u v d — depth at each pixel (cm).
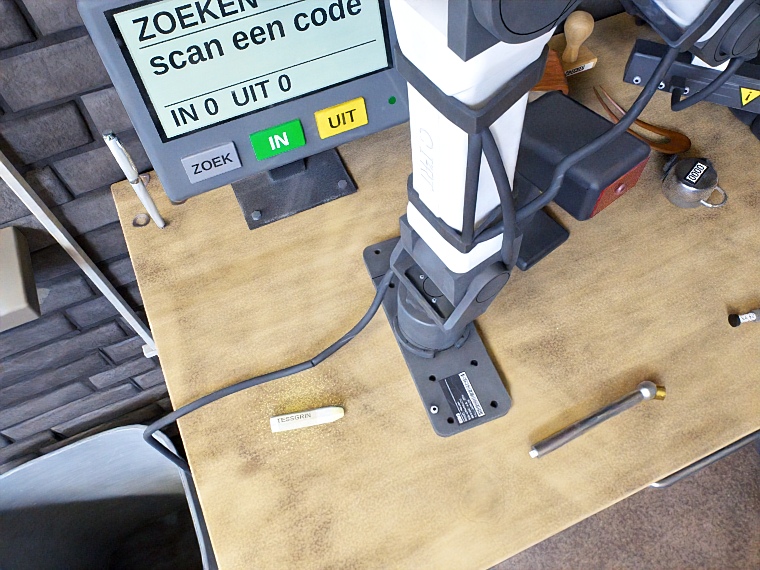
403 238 46.8
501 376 54.0
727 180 64.4
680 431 51.3
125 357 96.7
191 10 42.8
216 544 47.6
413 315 49.6
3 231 65.5
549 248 59.1
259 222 62.3
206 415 52.8
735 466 148.8
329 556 47.0
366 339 56.1
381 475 50.0
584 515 48.2
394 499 49.0
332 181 64.8
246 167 51.9
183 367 55.1
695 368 54.0
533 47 27.3
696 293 57.8
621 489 49.0
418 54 28.6
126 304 83.6
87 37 53.7
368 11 47.7
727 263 59.3
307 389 53.8
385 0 47.9
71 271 76.5
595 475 49.6
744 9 37.6
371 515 48.4
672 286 58.2
